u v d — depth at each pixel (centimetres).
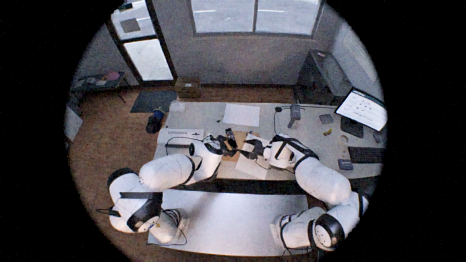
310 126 112.7
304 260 126.3
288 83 255.8
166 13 167.3
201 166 71.0
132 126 231.9
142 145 211.4
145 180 39.4
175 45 206.6
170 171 43.6
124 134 223.8
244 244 83.4
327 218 33.1
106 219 153.9
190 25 181.3
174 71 247.9
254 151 84.9
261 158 99.9
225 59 224.1
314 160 48.2
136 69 247.5
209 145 69.7
